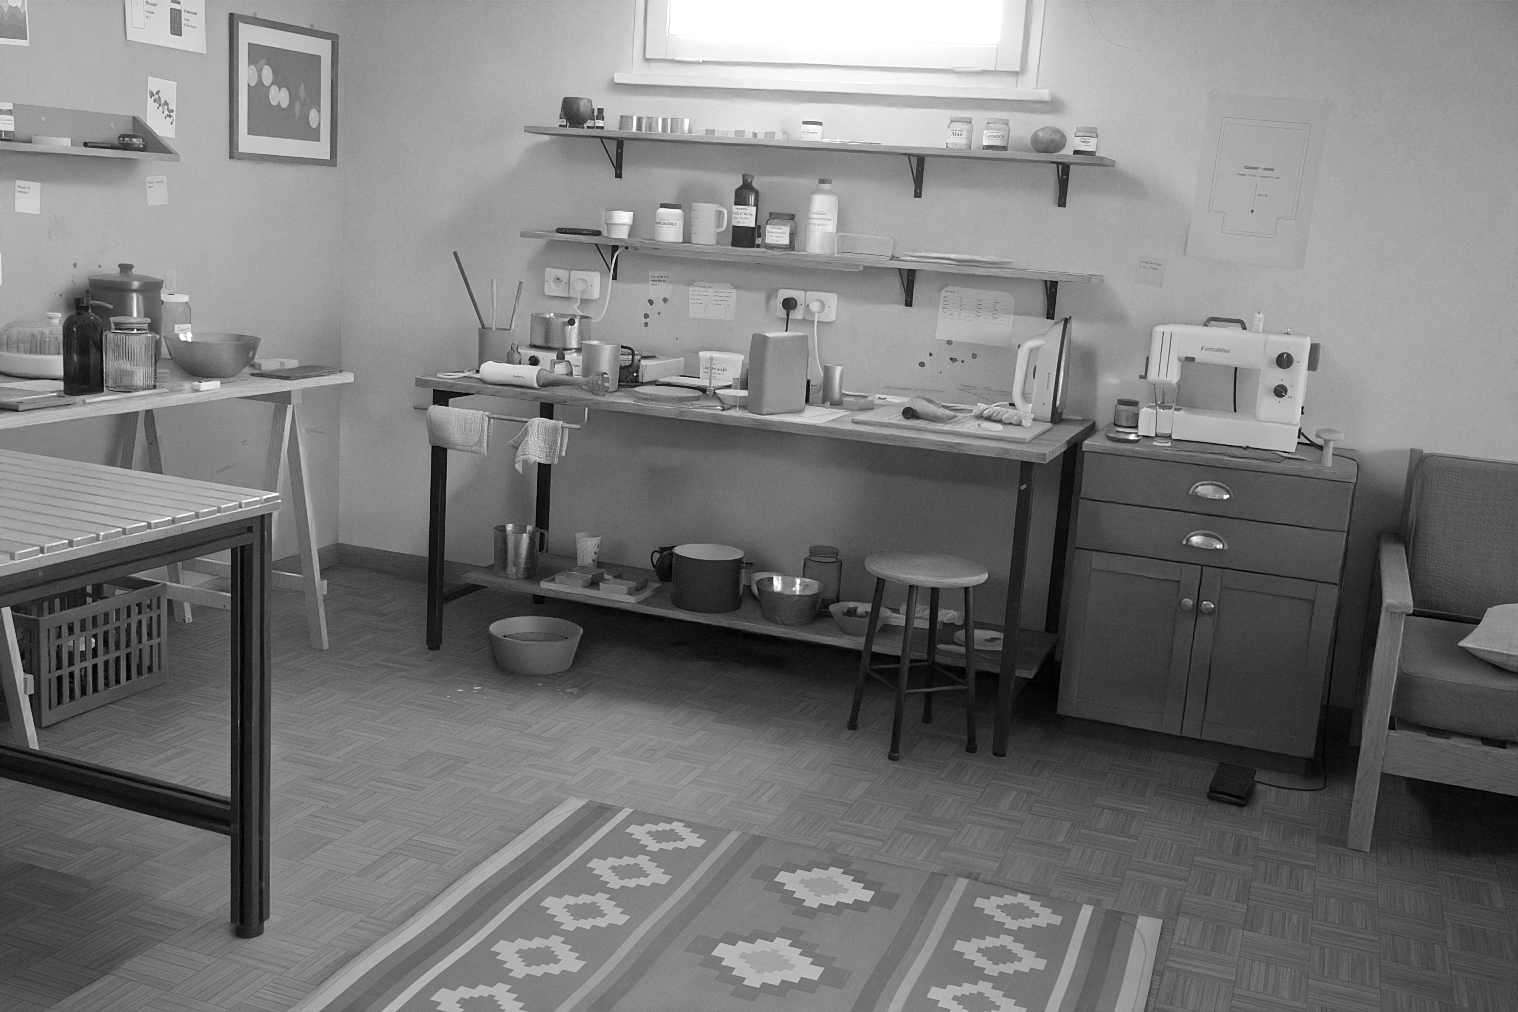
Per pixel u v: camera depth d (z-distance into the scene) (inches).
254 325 181.40
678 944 105.22
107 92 155.80
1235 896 119.39
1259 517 143.05
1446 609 145.43
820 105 170.32
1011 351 167.04
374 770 132.80
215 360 147.98
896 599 176.17
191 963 98.62
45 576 82.21
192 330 171.75
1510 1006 104.91
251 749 99.57
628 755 140.50
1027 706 162.69
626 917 108.61
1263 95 154.05
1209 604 144.70
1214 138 156.28
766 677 166.48
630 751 141.54
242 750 100.34
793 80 169.56
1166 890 119.61
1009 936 109.52
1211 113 156.00
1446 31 147.40
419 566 198.03
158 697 147.22
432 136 188.15
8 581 79.45
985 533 171.24
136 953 99.39
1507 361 149.97
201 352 147.31
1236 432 150.15
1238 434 150.12
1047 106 161.67
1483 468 145.97
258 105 176.72
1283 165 154.37
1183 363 160.83
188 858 113.51
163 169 164.43
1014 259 165.38
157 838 116.51
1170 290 160.15
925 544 173.91
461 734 142.92
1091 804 136.34
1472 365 151.13
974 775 141.47
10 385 135.49
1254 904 118.19
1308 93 152.55
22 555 79.58
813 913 111.13
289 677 155.66
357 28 189.52
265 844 102.06
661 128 171.90
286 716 144.47
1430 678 127.47
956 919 111.59
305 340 190.67
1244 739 146.73
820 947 106.18
